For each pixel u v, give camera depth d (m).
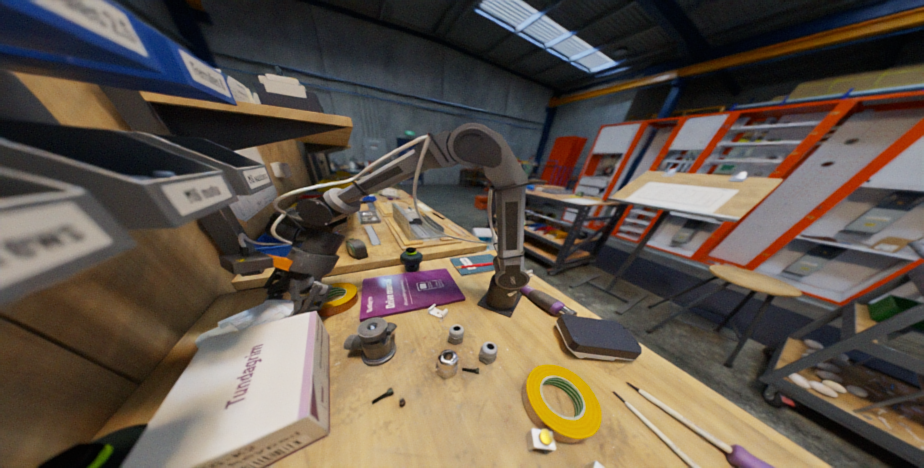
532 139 9.262
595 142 3.197
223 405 0.182
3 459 0.159
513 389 0.278
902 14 3.101
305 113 0.360
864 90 3.787
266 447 0.176
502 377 0.292
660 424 0.251
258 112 0.335
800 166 1.983
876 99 1.500
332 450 0.208
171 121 0.316
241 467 0.174
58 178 0.105
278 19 4.518
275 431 0.170
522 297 0.474
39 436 0.176
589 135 7.819
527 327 0.387
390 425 0.231
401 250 0.667
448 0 4.586
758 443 0.240
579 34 5.243
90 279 0.230
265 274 0.487
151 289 0.291
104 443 0.163
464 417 0.243
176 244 0.345
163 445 0.156
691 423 0.246
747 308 1.702
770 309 1.715
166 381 0.257
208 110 0.325
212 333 0.298
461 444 0.220
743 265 2.395
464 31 5.640
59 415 0.189
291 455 0.203
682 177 1.336
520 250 0.338
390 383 0.274
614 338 0.330
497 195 0.291
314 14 4.694
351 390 0.262
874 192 1.697
